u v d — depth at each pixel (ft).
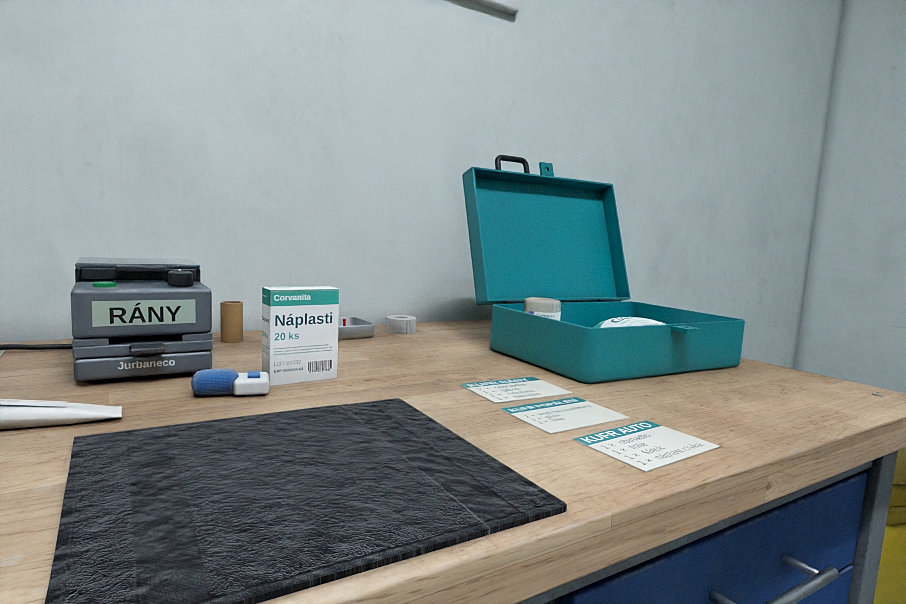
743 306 5.542
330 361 2.051
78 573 0.838
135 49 2.547
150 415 1.581
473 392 1.979
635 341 2.247
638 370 2.279
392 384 2.031
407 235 3.425
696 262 5.031
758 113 5.230
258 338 2.742
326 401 1.791
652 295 4.762
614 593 1.410
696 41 4.619
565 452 1.459
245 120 2.839
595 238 3.326
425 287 3.544
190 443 1.353
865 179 5.633
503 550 0.999
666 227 4.739
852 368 5.775
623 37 4.170
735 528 1.699
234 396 1.795
